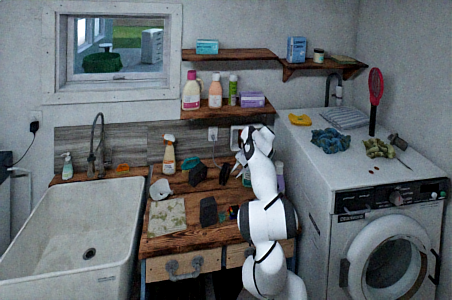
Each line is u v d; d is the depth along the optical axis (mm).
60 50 1646
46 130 1644
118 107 1722
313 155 1375
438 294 1358
